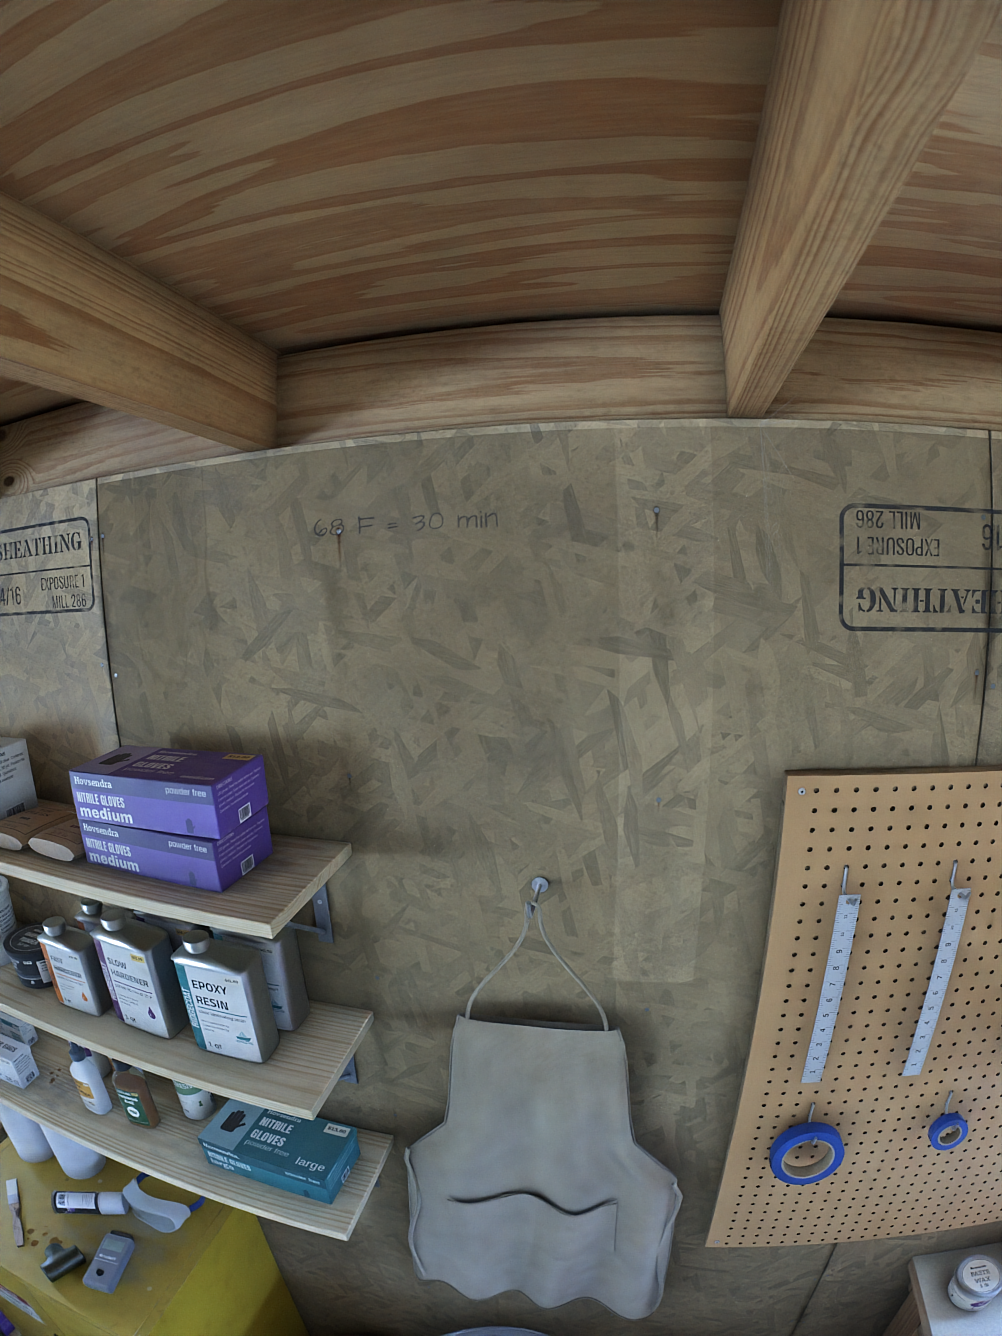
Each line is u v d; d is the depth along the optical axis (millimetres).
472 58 327
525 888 874
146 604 924
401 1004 951
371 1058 986
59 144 343
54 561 953
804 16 229
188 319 649
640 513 766
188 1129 975
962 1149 784
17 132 315
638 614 786
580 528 783
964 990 748
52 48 250
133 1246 928
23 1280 780
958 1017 755
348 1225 808
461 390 803
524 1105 860
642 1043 882
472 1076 868
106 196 425
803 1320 939
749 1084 835
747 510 740
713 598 765
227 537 878
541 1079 846
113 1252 890
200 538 887
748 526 743
